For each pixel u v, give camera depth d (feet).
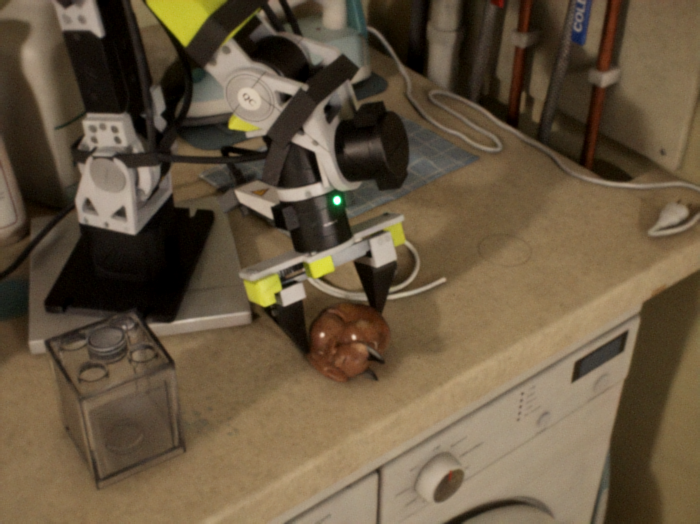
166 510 2.707
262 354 3.191
